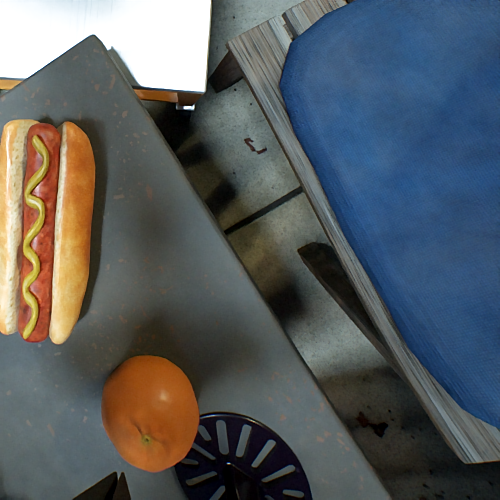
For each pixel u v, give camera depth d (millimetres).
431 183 306
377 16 318
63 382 274
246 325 249
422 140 308
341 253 363
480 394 297
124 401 218
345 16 327
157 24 335
